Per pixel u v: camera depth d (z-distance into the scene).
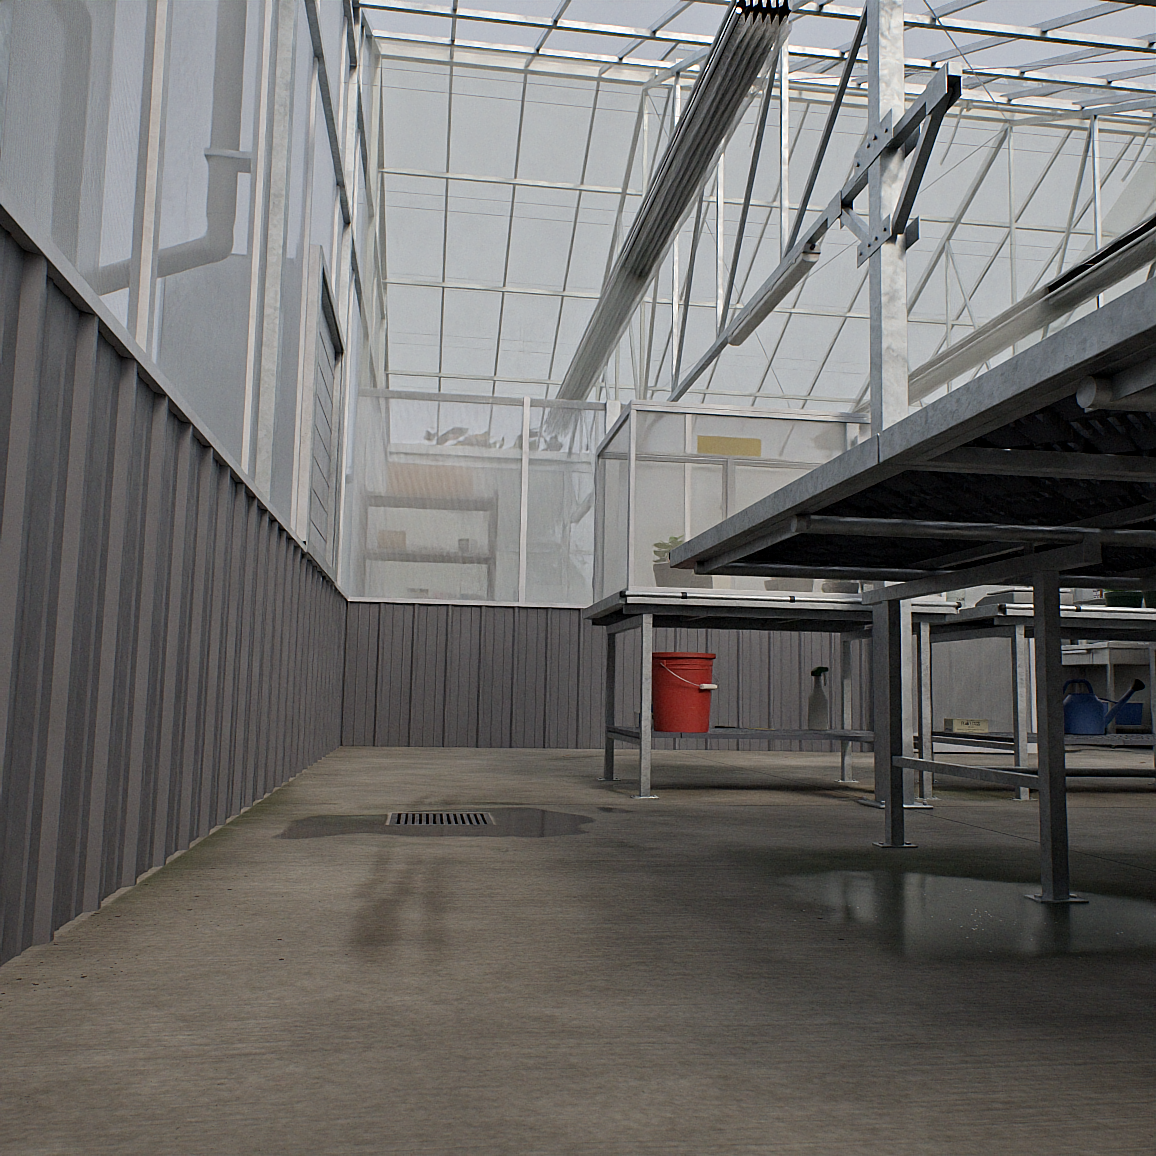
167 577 2.254
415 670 7.063
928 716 4.054
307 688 4.965
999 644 7.642
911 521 1.938
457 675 7.118
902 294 3.924
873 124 4.036
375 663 7.047
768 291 5.279
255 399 3.456
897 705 2.766
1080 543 1.976
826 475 1.685
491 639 7.178
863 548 2.535
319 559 5.028
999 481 1.743
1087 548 1.968
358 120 7.009
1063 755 2.060
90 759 1.778
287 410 4.210
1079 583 2.747
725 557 2.416
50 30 1.576
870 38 4.096
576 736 7.190
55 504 1.571
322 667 5.653
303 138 4.421
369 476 7.202
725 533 2.252
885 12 4.036
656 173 6.456
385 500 7.201
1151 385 1.002
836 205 4.440
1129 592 4.780
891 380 3.881
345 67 5.940
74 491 1.625
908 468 1.518
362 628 7.058
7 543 1.384
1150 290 0.936
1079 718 4.757
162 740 2.250
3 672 1.371
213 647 2.728
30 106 1.509
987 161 9.746
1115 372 1.060
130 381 1.882
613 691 4.661
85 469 1.643
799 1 5.023
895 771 2.746
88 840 1.782
